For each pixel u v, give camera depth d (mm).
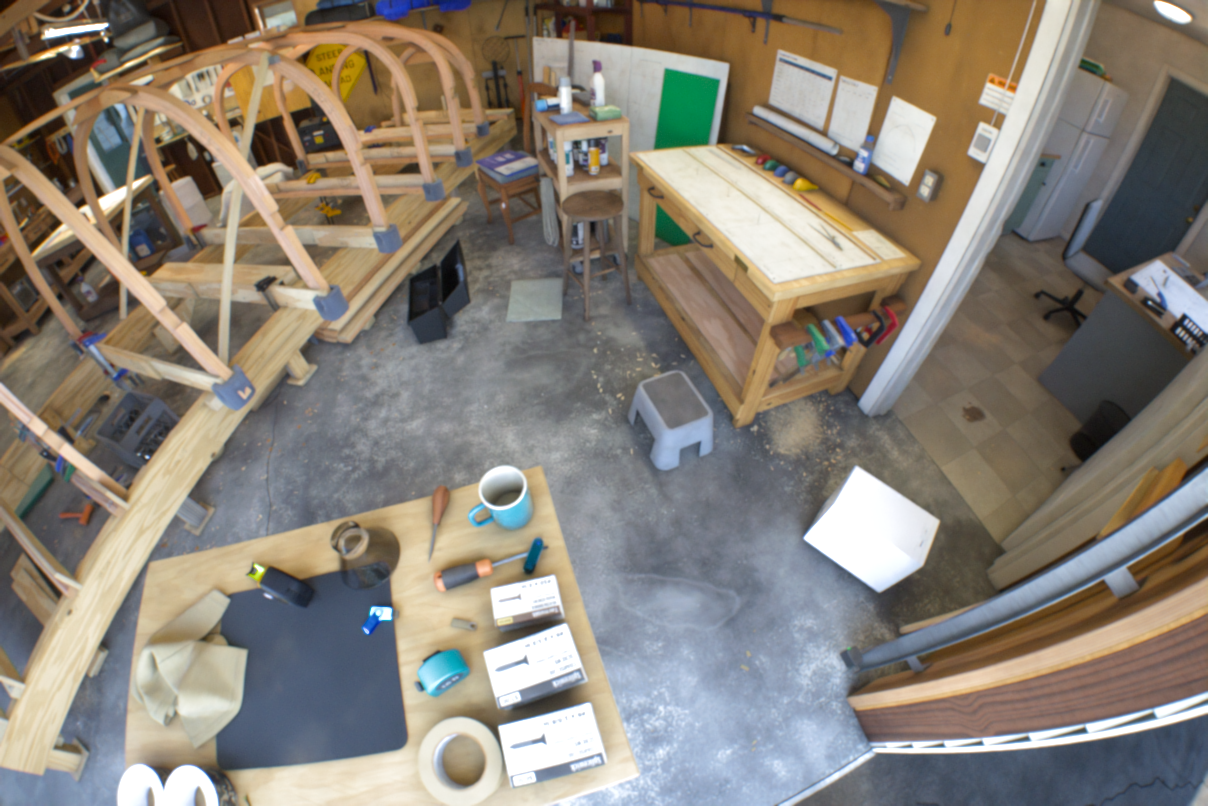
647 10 2806
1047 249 3225
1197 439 617
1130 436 1060
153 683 484
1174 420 752
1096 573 485
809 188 1838
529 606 617
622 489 1739
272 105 3847
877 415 1952
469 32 4326
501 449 1875
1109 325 1591
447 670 534
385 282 2622
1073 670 458
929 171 1264
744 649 1308
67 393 1661
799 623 1352
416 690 562
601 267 2623
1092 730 402
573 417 1989
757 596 1428
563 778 487
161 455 1358
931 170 1274
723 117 2384
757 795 997
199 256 2489
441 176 3164
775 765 1052
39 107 2595
